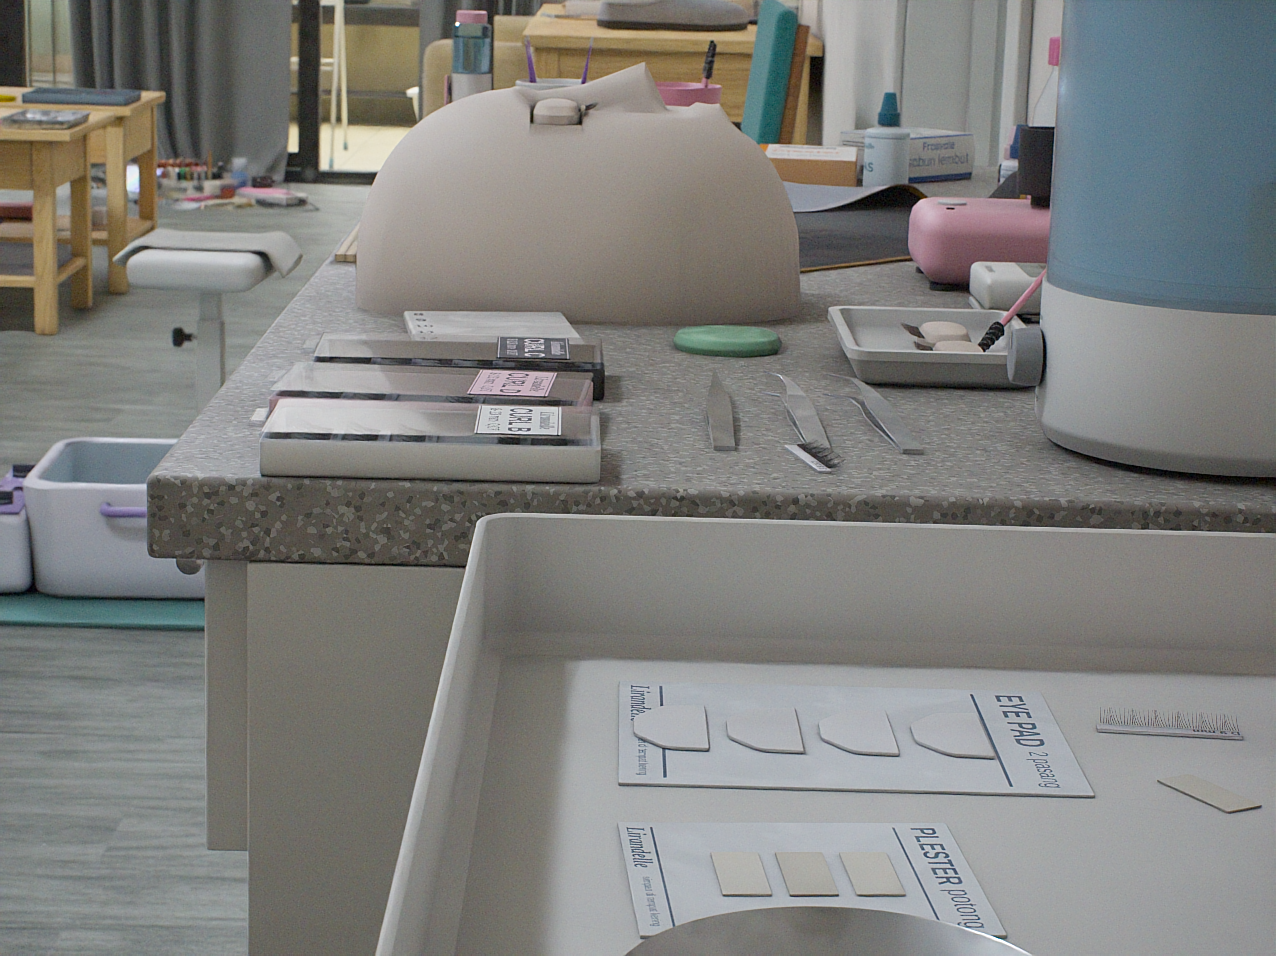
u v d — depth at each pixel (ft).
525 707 2.708
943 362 3.696
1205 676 2.891
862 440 3.335
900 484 3.089
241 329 19.699
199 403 13.980
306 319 4.135
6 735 10.238
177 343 13.936
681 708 2.692
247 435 3.254
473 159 4.163
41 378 17.538
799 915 2.011
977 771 2.539
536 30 14.886
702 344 3.918
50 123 18.769
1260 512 3.035
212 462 3.096
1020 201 4.810
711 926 1.985
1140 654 2.919
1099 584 2.905
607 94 4.307
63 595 12.074
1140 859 2.329
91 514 11.962
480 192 4.150
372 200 4.253
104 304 20.662
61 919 8.449
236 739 3.153
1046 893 2.241
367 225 4.249
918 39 10.513
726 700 2.739
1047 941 2.138
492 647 2.894
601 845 2.322
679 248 4.166
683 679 2.822
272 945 3.138
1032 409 3.574
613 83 4.311
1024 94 7.336
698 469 3.137
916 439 3.351
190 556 3.039
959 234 4.598
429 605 3.052
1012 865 2.304
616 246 4.147
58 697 10.731
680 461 3.179
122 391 17.177
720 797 2.455
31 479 12.018
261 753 3.088
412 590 3.048
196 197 27.414
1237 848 2.363
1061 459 3.256
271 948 3.138
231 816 3.173
